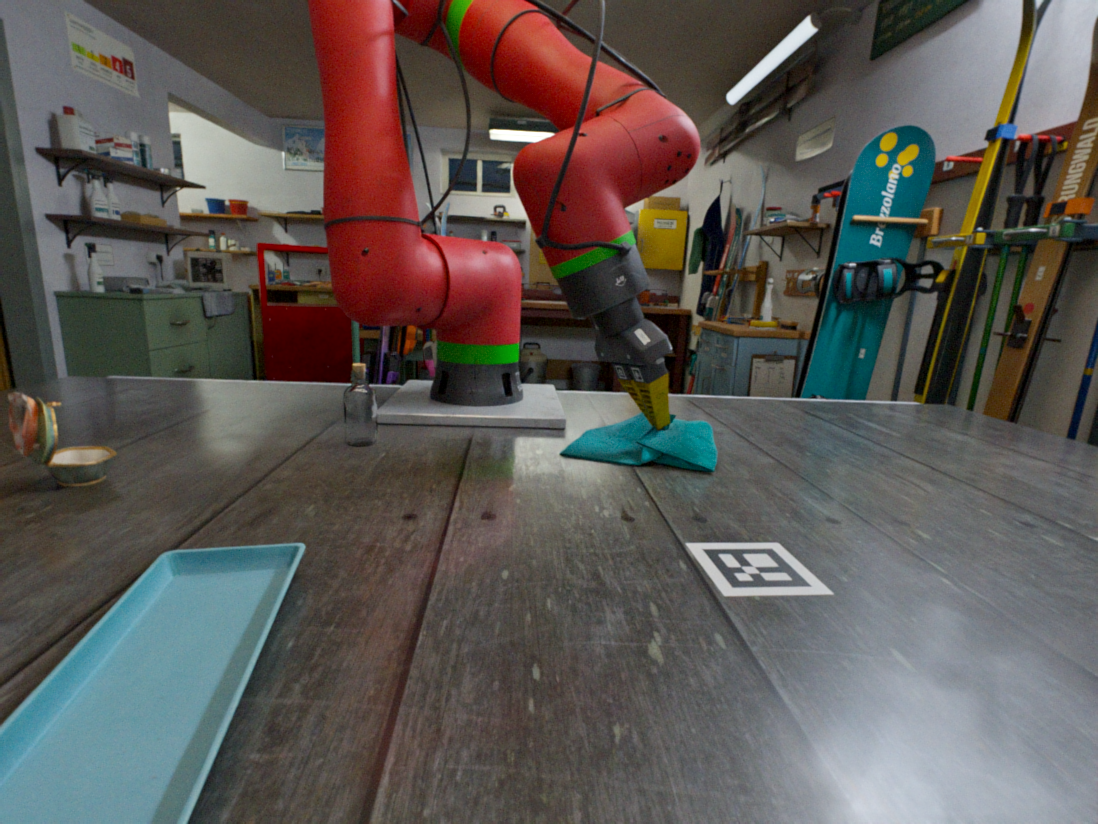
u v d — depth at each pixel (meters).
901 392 2.160
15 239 2.651
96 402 0.866
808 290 2.252
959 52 1.926
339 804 0.229
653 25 2.933
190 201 5.193
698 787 0.245
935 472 0.710
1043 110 1.598
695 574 0.428
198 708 0.269
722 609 0.382
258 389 1.014
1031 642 0.361
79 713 0.263
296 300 5.413
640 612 0.374
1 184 2.595
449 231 5.245
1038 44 1.622
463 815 0.227
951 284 1.687
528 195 0.613
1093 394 1.427
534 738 0.267
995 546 0.502
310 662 0.312
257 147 5.108
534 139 4.849
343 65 0.700
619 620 0.364
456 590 0.390
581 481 0.618
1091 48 1.378
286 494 0.544
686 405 1.048
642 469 0.668
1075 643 0.362
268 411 0.860
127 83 3.293
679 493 0.595
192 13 3.042
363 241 0.714
